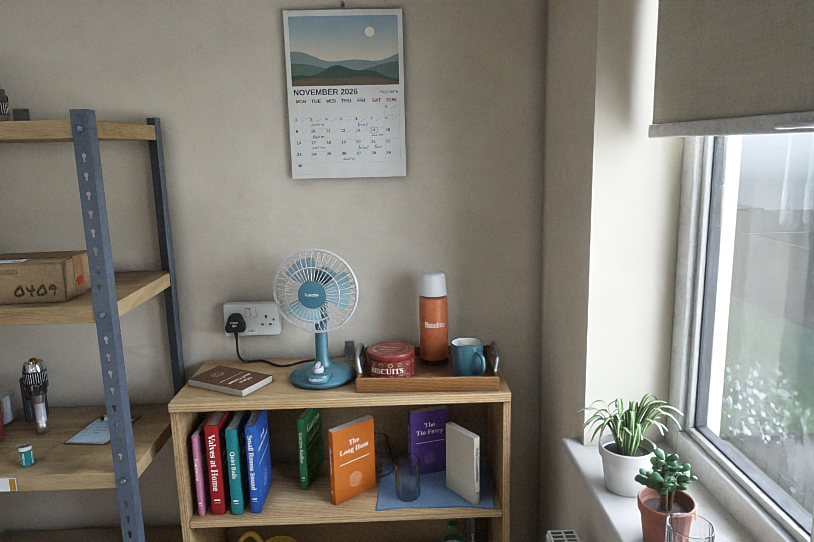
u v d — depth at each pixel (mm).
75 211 1634
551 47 1530
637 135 1224
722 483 1112
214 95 1589
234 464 1486
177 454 1450
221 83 1584
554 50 1503
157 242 1656
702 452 1201
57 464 1396
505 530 1513
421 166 1639
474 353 1470
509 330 1732
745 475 1086
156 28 1554
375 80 1579
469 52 1587
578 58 1310
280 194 1642
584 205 1296
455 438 1556
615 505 1122
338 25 1552
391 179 1643
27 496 1784
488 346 1669
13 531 1804
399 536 1819
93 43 1556
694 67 1024
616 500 1137
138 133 1448
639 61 1197
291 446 1755
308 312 1495
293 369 1623
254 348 1720
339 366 1552
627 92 1208
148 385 1731
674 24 1092
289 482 1653
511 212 1669
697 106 1017
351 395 1444
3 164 1606
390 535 1818
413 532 1818
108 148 1606
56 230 1642
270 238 1663
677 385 1283
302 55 1563
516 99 1613
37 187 1620
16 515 1795
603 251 1267
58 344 1701
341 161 1615
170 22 1552
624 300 1288
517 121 1624
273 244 1666
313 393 1461
